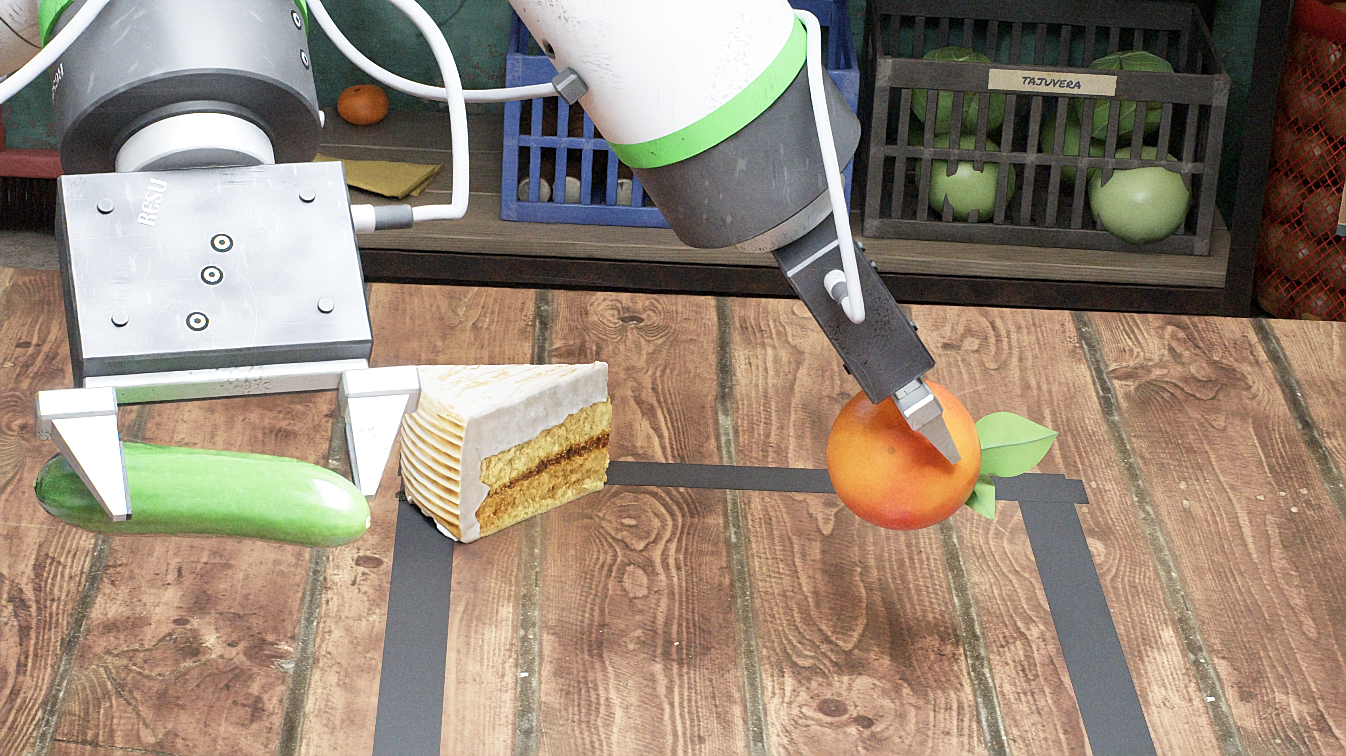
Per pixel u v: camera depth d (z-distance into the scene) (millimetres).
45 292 2092
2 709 1600
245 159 1232
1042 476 1912
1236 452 1959
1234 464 1943
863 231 4175
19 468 1851
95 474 1168
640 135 1465
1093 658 1708
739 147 1463
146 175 1223
